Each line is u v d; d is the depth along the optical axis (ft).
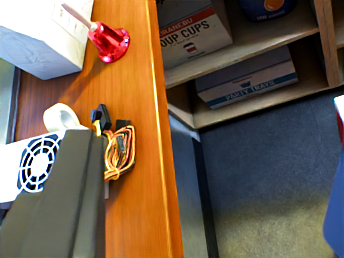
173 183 1.431
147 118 1.515
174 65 3.539
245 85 4.076
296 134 4.275
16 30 1.531
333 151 3.998
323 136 4.110
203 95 4.192
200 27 3.044
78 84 1.825
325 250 3.694
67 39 1.755
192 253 3.604
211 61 3.356
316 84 4.010
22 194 0.183
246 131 4.616
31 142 1.518
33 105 1.955
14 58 1.759
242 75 3.933
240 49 3.240
